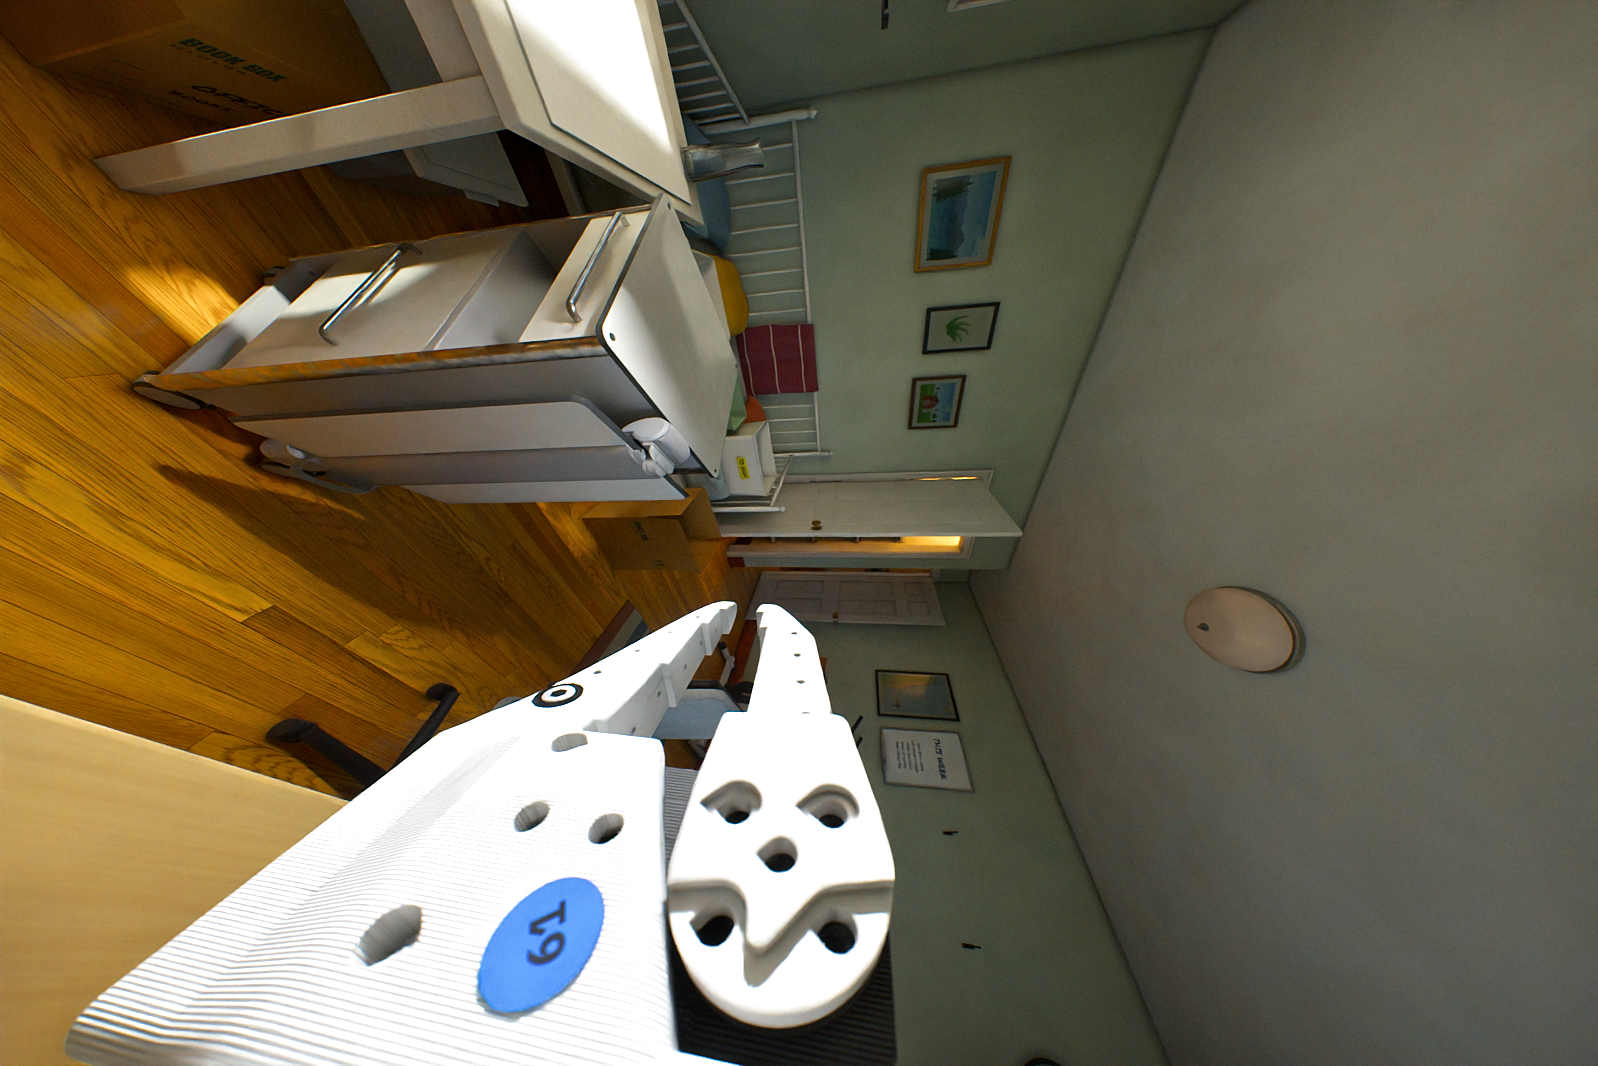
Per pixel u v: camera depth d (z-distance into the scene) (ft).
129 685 2.139
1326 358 3.571
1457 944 2.817
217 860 0.646
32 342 1.894
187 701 2.324
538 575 4.899
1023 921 6.813
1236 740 4.448
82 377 2.016
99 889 0.545
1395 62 3.102
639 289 1.838
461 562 3.945
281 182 2.723
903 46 4.481
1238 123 4.368
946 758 9.322
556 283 1.920
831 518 7.871
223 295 2.469
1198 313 4.895
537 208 4.929
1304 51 3.725
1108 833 6.736
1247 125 4.269
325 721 2.927
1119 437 6.376
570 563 5.450
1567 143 2.358
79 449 2.007
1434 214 2.900
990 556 10.870
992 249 6.220
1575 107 2.331
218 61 1.967
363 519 3.162
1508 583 2.584
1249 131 4.248
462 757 0.179
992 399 7.923
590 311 1.755
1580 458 2.324
